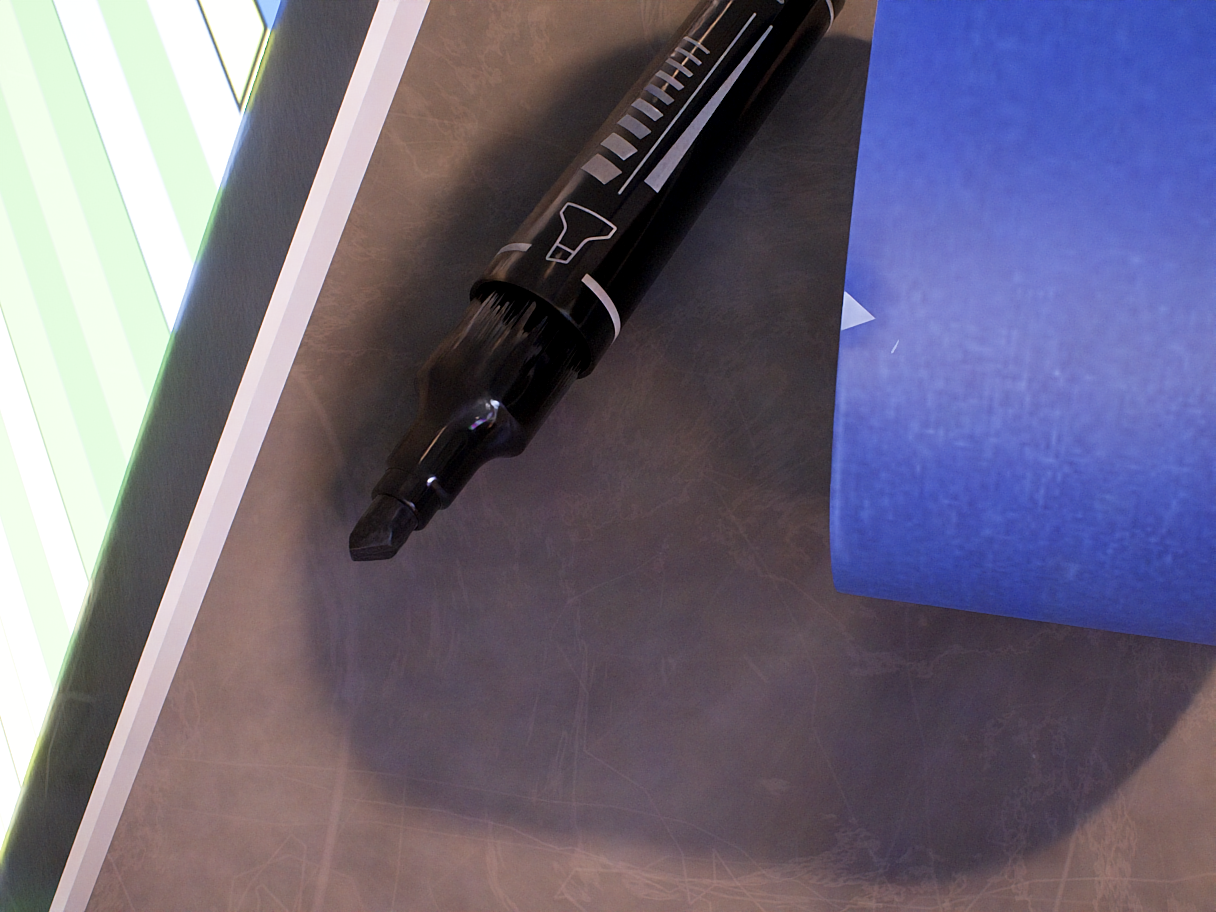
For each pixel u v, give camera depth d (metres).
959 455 0.313
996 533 0.322
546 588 0.392
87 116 0.267
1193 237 0.296
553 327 0.392
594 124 0.428
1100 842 0.370
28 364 0.290
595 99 0.430
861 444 0.315
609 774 0.378
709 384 0.405
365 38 0.214
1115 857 0.369
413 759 0.381
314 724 0.384
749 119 0.413
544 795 0.377
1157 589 0.325
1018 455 0.312
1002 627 0.385
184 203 0.248
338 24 0.217
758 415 0.403
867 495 0.321
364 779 0.380
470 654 0.388
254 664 0.389
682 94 0.408
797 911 0.368
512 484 0.400
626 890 0.370
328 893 0.372
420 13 0.212
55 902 0.301
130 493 0.268
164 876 0.375
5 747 0.309
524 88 0.432
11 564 0.301
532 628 0.389
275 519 0.399
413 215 0.422
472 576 0.393
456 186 0.424
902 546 0.328
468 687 0.385
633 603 0.390
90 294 0.271
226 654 0.390
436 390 0.389
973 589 0.335
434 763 0.380
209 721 0.385
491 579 0.393
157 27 0.250
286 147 0.228
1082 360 0.303
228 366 0.244
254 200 0.235
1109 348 0.302
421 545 0.396
